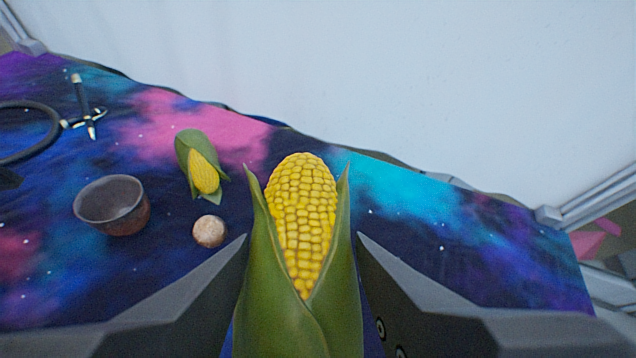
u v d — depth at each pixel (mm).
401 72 413
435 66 396
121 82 579
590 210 434
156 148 478
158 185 430
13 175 220
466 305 71
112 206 373
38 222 367
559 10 301
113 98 544
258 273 108
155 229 384
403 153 532
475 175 511
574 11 301
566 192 462
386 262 94
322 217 116
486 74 371
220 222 377
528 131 413
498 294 394
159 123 518
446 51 376
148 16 476
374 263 99
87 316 308
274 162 496
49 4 524
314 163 132
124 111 525
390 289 87
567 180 447
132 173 438
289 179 124
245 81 508
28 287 318
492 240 453
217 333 89
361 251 113
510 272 420
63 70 577
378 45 385
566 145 419
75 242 358
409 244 426
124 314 66
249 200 436
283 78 492
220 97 573
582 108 365
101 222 310
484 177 501
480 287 397
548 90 369
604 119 375
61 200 392
